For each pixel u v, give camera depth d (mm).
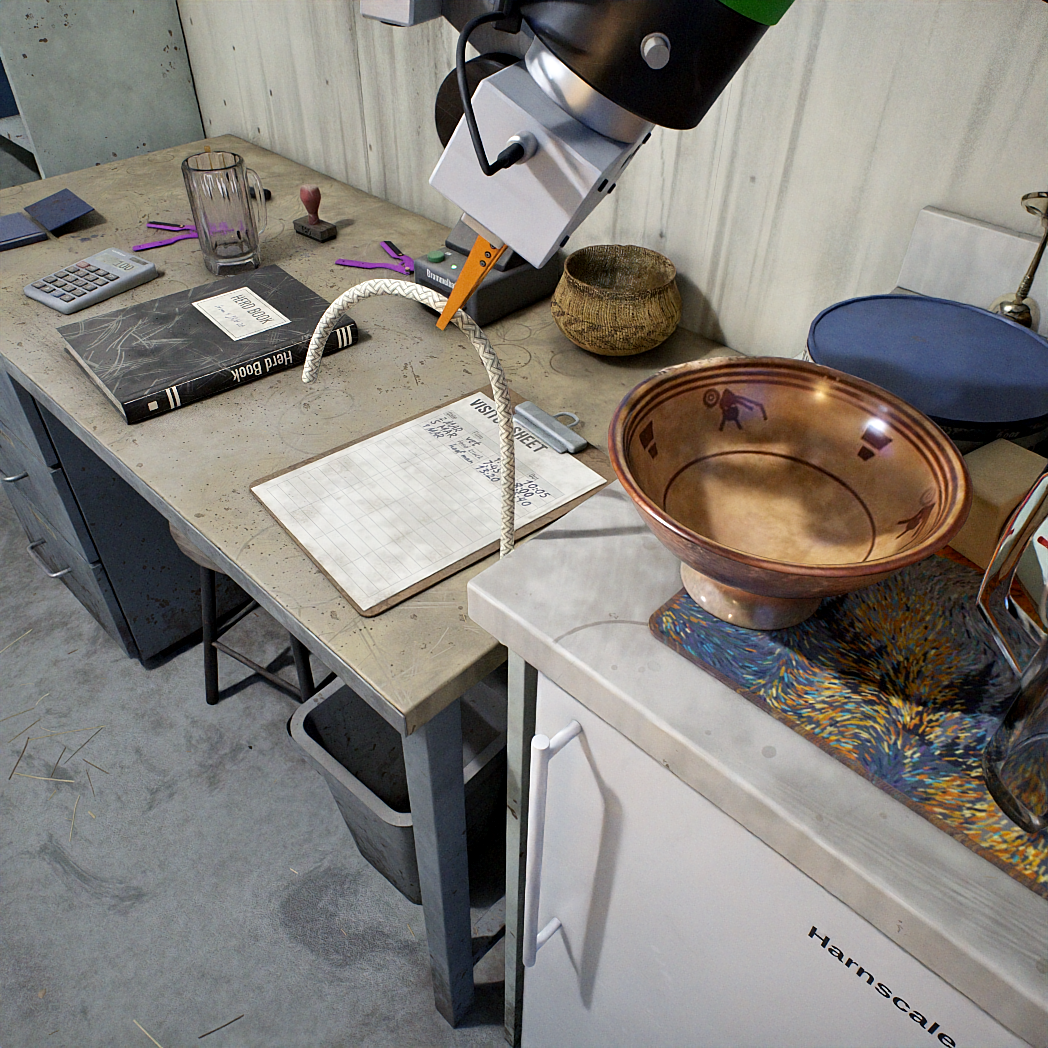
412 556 784
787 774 452
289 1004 1197
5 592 1782
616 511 610
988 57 752
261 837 1383
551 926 787
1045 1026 374
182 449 909
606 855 661
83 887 1318
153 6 1580
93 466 1339
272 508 831
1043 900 403
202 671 1634
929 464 500
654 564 570
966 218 817
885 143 845
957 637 522
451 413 958
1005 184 788
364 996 1206
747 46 356
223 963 1237
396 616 735
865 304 686
